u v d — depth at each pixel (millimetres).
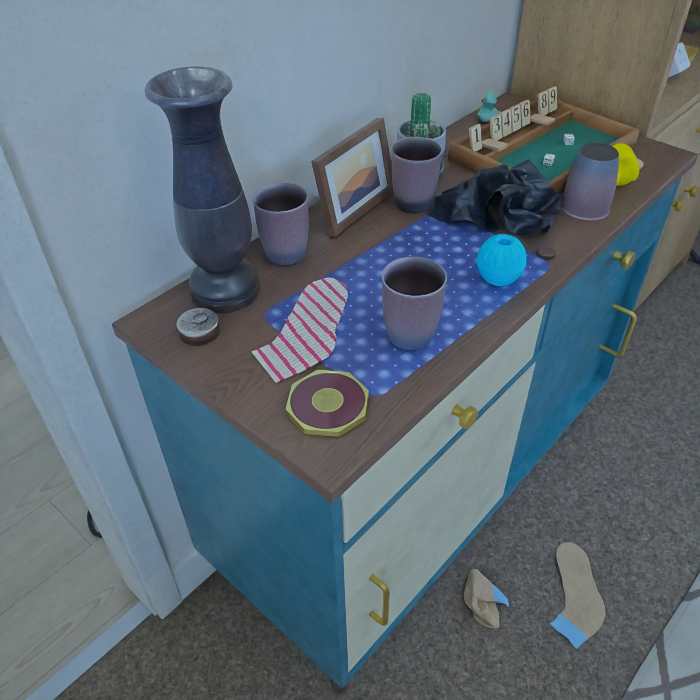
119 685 1327
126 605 1443
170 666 1352
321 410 811
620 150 1120
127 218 909
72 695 1314
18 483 1670
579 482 1652
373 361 879
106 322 964
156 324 938
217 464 984
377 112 1203
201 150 801
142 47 812
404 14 1136
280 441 789
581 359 1475
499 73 1451
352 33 1065
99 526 1287
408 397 836
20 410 1840
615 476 1663
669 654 1351
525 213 1066
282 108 1027
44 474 1688
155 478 1212
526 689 1313
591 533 1552
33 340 867
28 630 1407
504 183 1129
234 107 958
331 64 1062
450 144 1232
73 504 1625
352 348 897
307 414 808
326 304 954
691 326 2047
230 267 919
